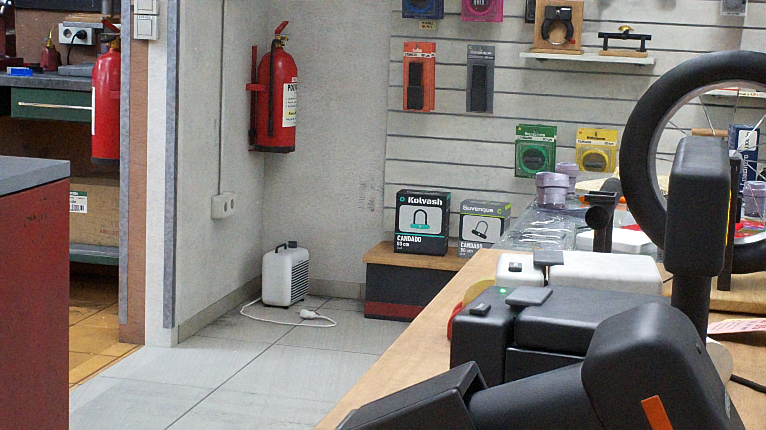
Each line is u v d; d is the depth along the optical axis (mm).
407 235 5410
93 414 4131
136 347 4886
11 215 2816
